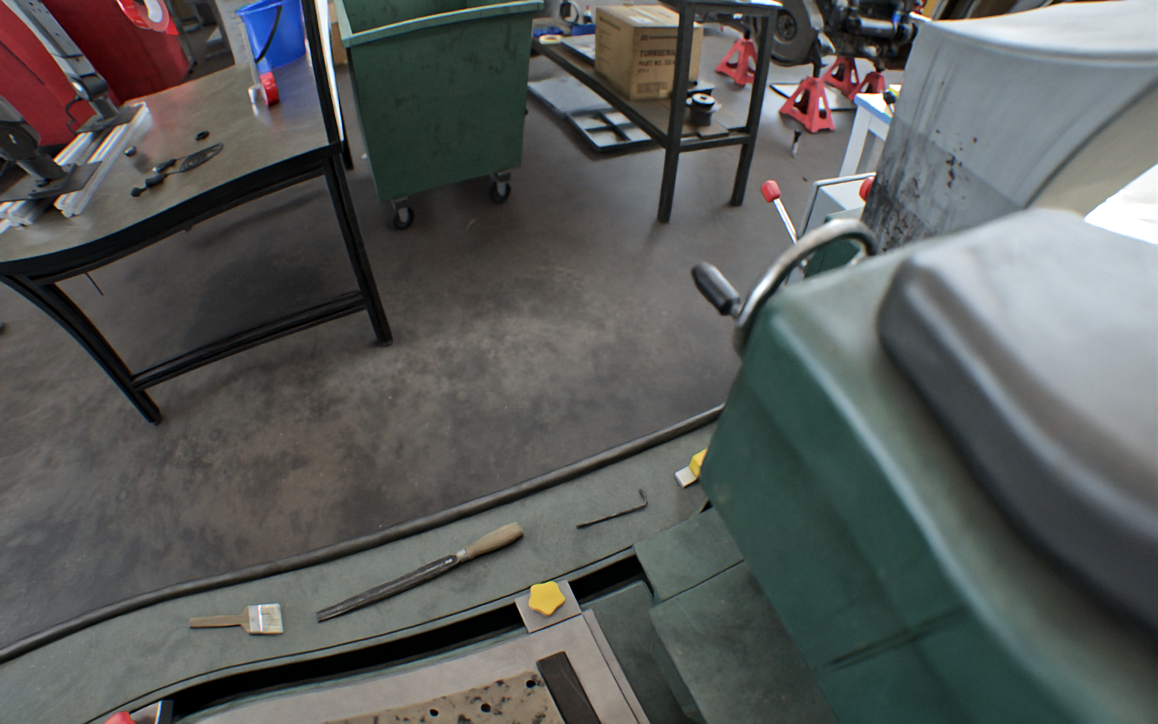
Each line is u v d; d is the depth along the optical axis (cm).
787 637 48.9
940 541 19.0
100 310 184.1
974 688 17.7
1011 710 16.5
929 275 20.6
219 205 110.7
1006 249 22.0
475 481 138.8
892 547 22.0
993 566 17.1
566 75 312.1
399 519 131.2
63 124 271.9
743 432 33.9
